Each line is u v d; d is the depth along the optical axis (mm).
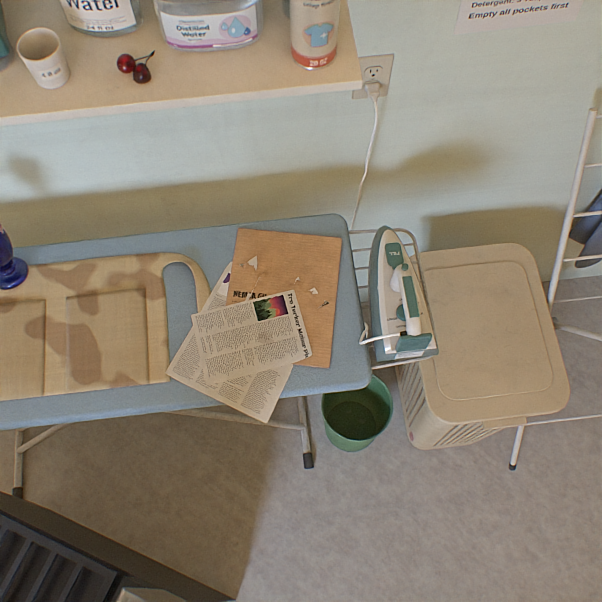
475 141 1560
